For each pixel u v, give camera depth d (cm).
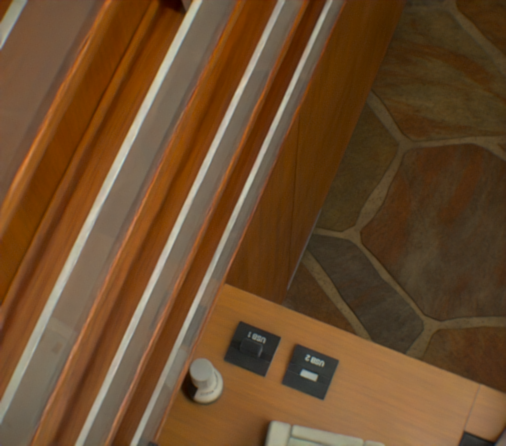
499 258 212.5
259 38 83.8
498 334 207.8
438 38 227.4
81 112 59.8
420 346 207.4
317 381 103.4
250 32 84.0
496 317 209.1
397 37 227.5
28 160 40.9
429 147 219.8
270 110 102.3
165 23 63.4
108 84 62.4
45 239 59.4
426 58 225.9
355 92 195.8
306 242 210.5
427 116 221.9
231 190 99.8
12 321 58.0
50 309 51.4
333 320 208.9
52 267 58.9
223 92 82.4
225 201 99.5
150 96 54.8
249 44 83.7
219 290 97.0
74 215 59.8
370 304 209.8
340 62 159.7
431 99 223.0
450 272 211.7
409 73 224.9
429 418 102.8
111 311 77.3
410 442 102.1
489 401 103.3
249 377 104.2
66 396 75.4
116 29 60.1
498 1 230.2
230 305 106.3
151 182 60.4
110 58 61.1
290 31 84.0
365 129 221.1
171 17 63.6
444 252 212.9
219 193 80.1
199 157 80.8
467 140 220.5
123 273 78.1
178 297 96.8
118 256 59.1
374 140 220.3
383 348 105.0
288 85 103.1
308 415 103.0
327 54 143.6
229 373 104.3
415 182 217.5
